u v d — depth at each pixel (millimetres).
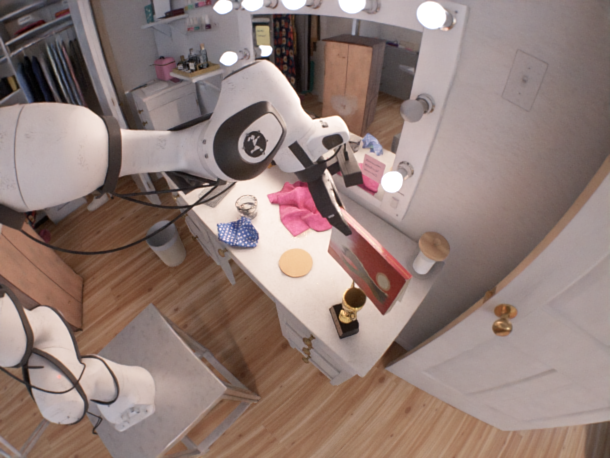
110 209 1983
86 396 281
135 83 1554
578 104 253
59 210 1815
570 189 343
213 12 844
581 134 275
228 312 1413
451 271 755
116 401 419
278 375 1181
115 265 1592
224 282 1544
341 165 402
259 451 907
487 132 452
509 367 552
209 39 988
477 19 316
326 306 665
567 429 690
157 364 605
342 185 947
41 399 207
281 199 892
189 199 940
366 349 583
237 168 294
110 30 1136
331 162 428
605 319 260
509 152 432
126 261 1620
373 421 1002
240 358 1236
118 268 1577
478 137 476
